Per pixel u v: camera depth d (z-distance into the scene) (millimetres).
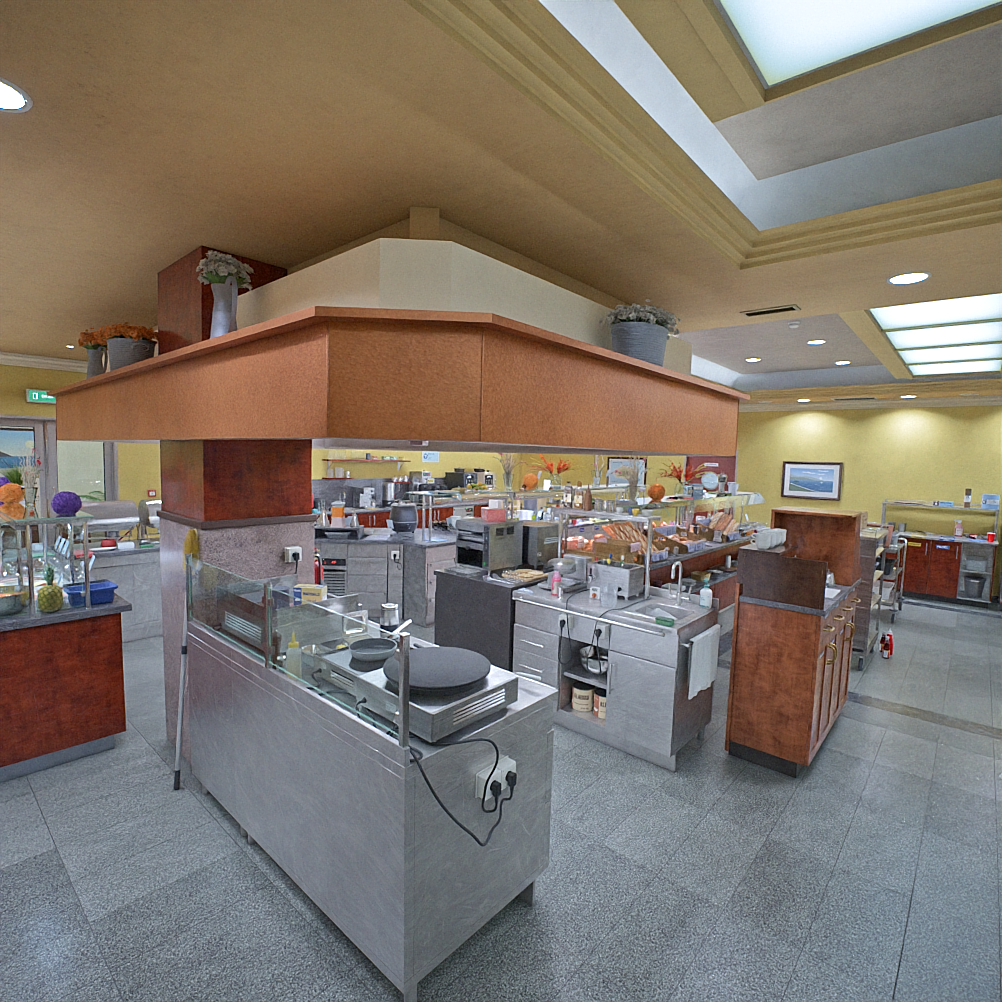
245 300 2744
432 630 5844
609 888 2358
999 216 2252
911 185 2526
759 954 2036
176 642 3257
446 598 4405
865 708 4182
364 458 9920
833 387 8057
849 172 2607
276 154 1920
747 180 2773
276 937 2059
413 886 1730
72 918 2092
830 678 3527
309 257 2954
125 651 4947
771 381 8838
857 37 1470
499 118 1688
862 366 7834
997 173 2331
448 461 11469
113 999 1781
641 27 1444
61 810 2731
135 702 3957
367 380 1772
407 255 2016
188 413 2567
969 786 3148
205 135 1804
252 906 2200
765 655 3306
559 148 1846
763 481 9611
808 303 3532
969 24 1373
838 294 3320
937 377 7445
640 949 2055
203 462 2886
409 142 1832
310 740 2042
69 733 3133
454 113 1668
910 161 2462
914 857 2561
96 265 3123
